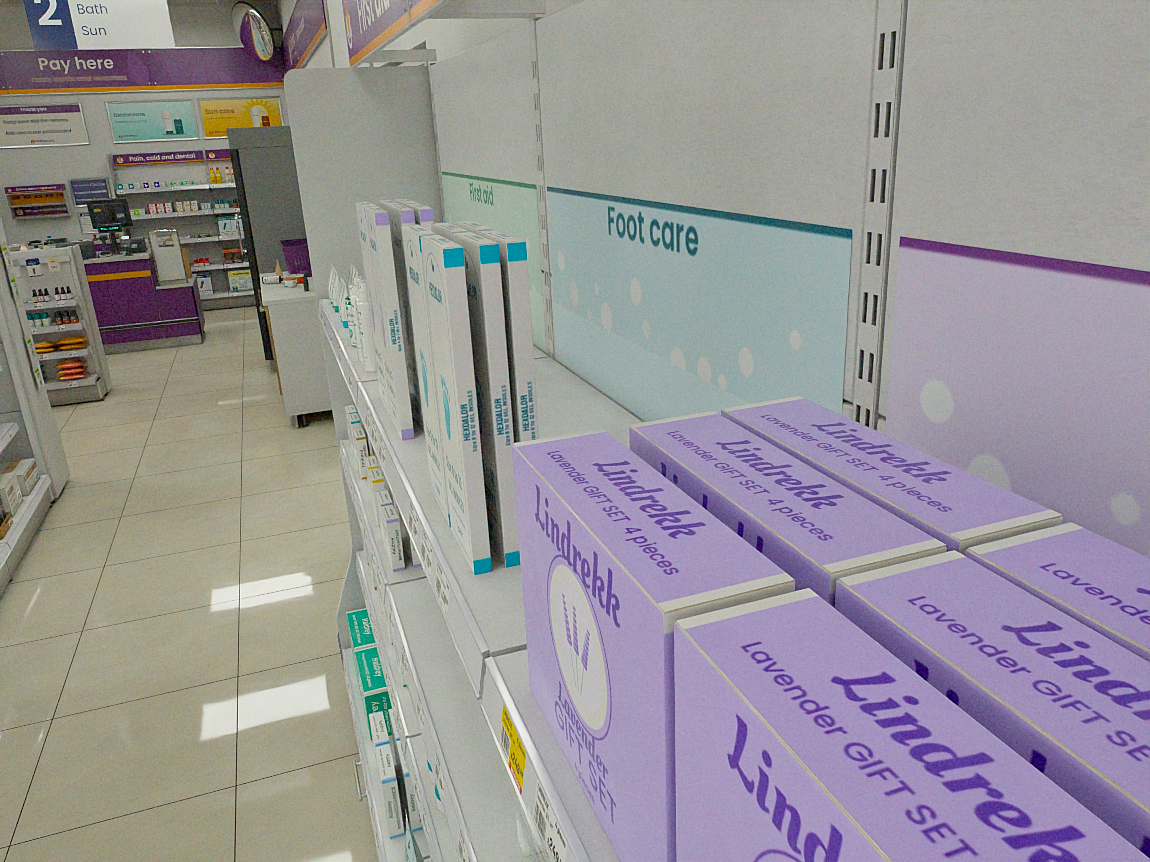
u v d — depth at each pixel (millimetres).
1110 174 506
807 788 281
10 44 9030
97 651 3347
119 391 6938
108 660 3285
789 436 575
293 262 6304
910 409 700
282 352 5639
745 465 530
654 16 1013
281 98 10046
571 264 1424
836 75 723
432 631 1475
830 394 800
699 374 1047
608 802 500
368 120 2229
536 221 1568
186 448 5552
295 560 3997
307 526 4344
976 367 626
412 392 1272
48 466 4730
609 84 1166
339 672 3141
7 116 9199
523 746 597
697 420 614
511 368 793
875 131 690
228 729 2864
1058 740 288
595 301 1345
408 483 1050
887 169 681
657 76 1030
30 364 4699
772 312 871
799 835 291
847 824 262
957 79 602
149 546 4209
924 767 279
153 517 4538
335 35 4787
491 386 778
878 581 391
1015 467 606
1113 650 334
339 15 4479
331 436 5644
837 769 280
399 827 1907
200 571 3937
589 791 535
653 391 1186
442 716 1258
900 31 645
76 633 3480
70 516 4601
